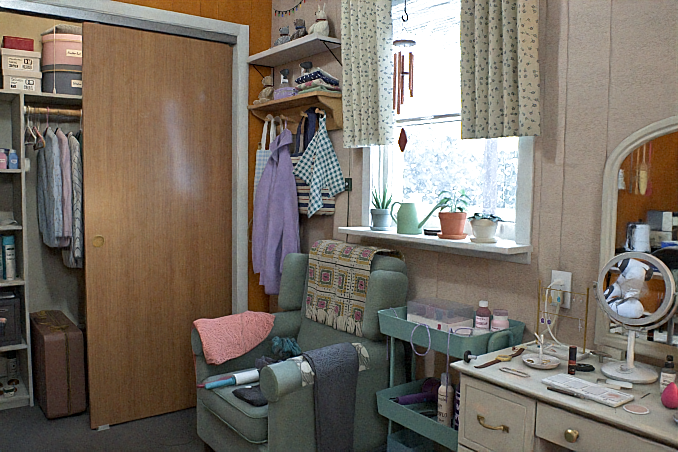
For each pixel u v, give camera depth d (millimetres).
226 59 3035
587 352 1623
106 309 2749
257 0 3101
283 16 3061
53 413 2825
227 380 2209
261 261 2945
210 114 3004
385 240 2425
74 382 2877
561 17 1744
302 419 1925
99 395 2755
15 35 3189
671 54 1485
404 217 2192
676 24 1470
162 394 2951
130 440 2665
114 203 2738
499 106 1854
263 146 3093
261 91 3070
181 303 2982
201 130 2980
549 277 1816
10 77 2918
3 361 3274
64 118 3370
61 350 2829
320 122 2674
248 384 2244
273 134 3144
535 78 1743
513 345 1794
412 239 2121
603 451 1232
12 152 2953
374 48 2317
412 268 2326
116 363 2796
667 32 1490
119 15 2668
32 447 2552
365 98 2379
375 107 2345
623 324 1467
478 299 2055
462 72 1928
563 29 1741
